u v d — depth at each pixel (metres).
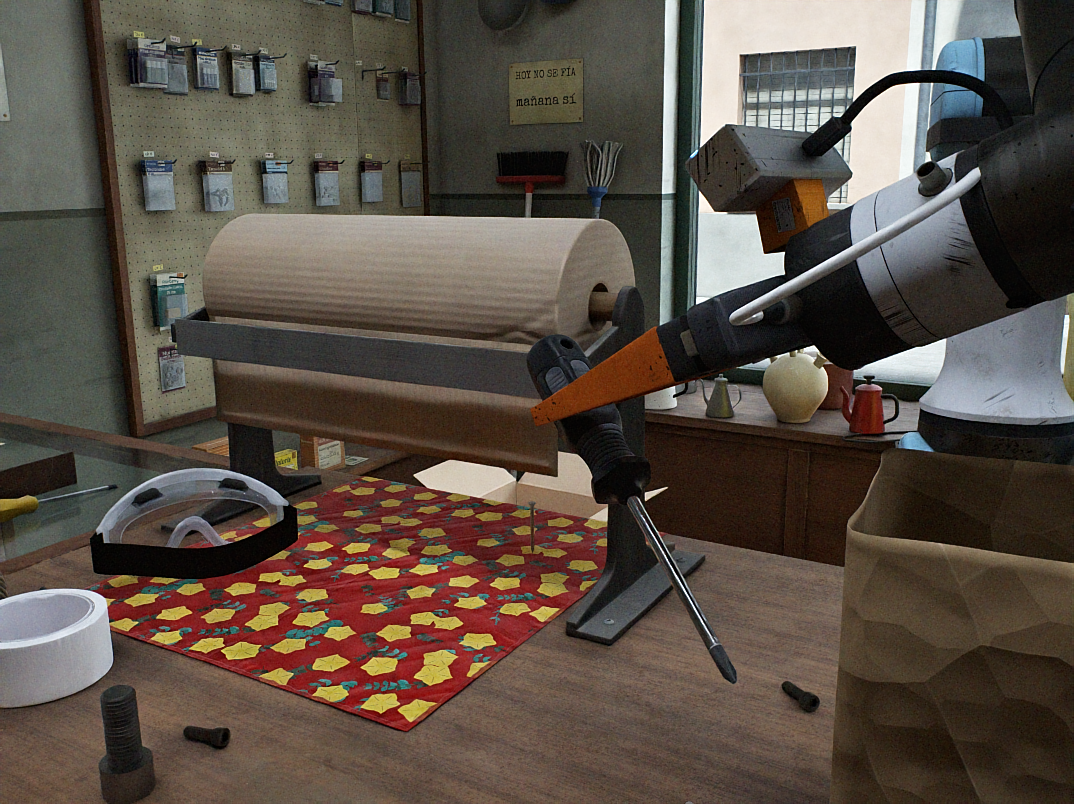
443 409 0.844
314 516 1.063
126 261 2.583
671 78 3.282
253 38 2.876
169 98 2.651
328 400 0.912
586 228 0.789
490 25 3.423
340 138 3.232
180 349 0.971
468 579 0.894
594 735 0.646
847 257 0.328
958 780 0.338
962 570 0.322
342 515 1.065
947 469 0.425
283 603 0.847
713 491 3.014
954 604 0.325
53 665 0.691
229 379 0.976
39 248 2.413
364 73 3.297
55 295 2.464
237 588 0.879
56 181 2.433
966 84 0.381
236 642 0.777
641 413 0.843
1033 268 0.333
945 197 0.326
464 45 3.595
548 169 3.521
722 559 0.935
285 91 3.004
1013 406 0.569
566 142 3.463
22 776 0.609
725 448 2.965
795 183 0.395
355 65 3.256
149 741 0.645
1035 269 0.333
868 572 0.334
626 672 0.726
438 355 0.808
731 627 0.796
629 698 0.691
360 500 1.113
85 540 1.003
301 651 0.762
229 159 2.848
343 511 1.078
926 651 0.332
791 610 0.825
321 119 3.148
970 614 0.323
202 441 2.914
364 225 0.895
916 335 0.370
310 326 0.906
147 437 2.746
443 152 3.737
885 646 0.337
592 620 0.798
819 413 2.998
